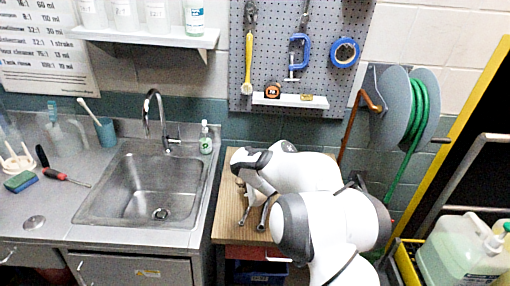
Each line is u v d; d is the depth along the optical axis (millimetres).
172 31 1077
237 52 1180
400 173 1138
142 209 1385
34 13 1126
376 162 1533
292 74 1211
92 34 979
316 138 1452
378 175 1588
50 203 1092
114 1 967
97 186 1174
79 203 1101
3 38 1187
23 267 1604
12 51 1219
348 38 1111
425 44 1166
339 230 460
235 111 1372
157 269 1083
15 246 1015
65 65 1249
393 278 1876
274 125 1413
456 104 1320
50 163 1268
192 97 1337
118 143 1414
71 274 1518
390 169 1560
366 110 1352
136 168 1401
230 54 1185
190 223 1058
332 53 1135
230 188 1245
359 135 1434
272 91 1207
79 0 970
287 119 1391
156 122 1401
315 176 539
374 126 1212
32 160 1243
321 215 461
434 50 1179
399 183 1623
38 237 973
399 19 1112
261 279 1525
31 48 1209
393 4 1084
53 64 1248
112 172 1250
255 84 1261
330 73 1222
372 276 426
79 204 1097
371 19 1092
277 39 1145
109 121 1376
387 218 495
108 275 1118
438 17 1104
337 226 460
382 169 1561
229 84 1264
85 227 1017
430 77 1012
